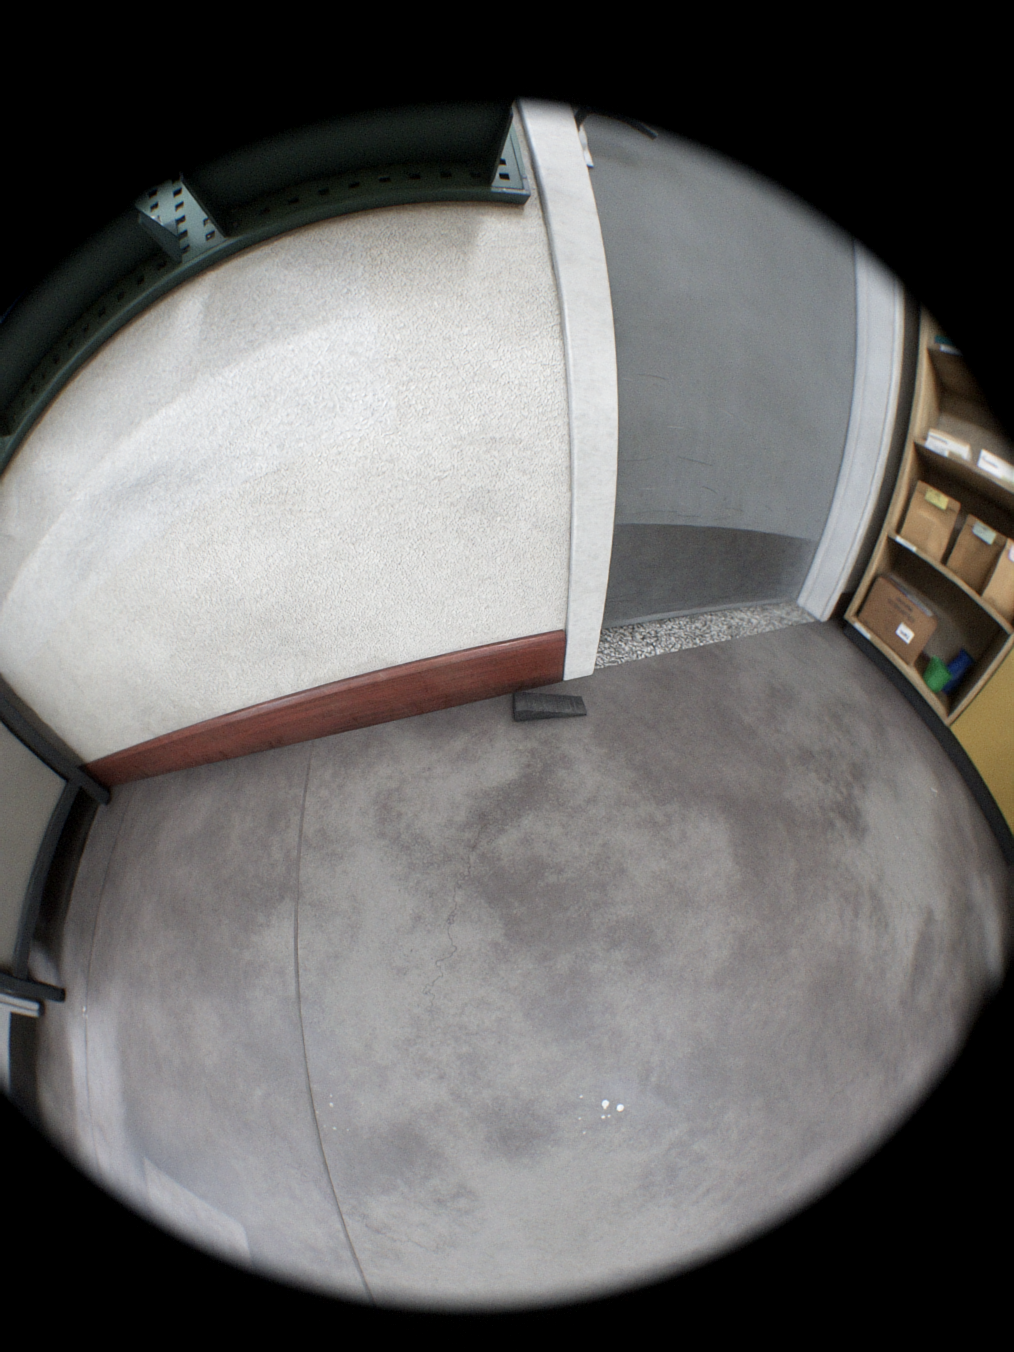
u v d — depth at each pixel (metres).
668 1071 0.136
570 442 0.275
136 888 0.324
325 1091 0.154
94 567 0.209
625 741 0.447
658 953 0.241
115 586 0.244
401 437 0.251
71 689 0.305
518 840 0.373
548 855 0.353
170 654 0.353
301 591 0.355
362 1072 0.180
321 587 0.359
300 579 0.343
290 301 0.103
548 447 0.279
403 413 0.232
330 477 0.265
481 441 0.268
